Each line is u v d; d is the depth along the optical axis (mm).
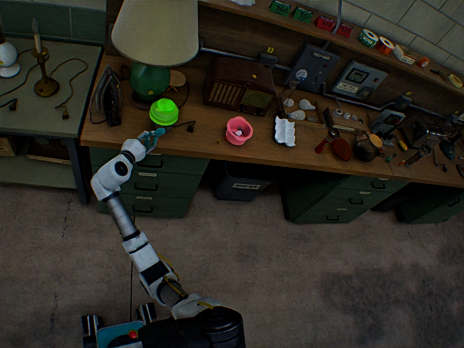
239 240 2085
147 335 487
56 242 1661
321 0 1422
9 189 1707
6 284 1434
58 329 1424
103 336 1175
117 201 881
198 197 2156
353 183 1708
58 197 1804
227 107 1402
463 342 2233
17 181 1548
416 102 1864
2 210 1626
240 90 1305
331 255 2269
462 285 2597
